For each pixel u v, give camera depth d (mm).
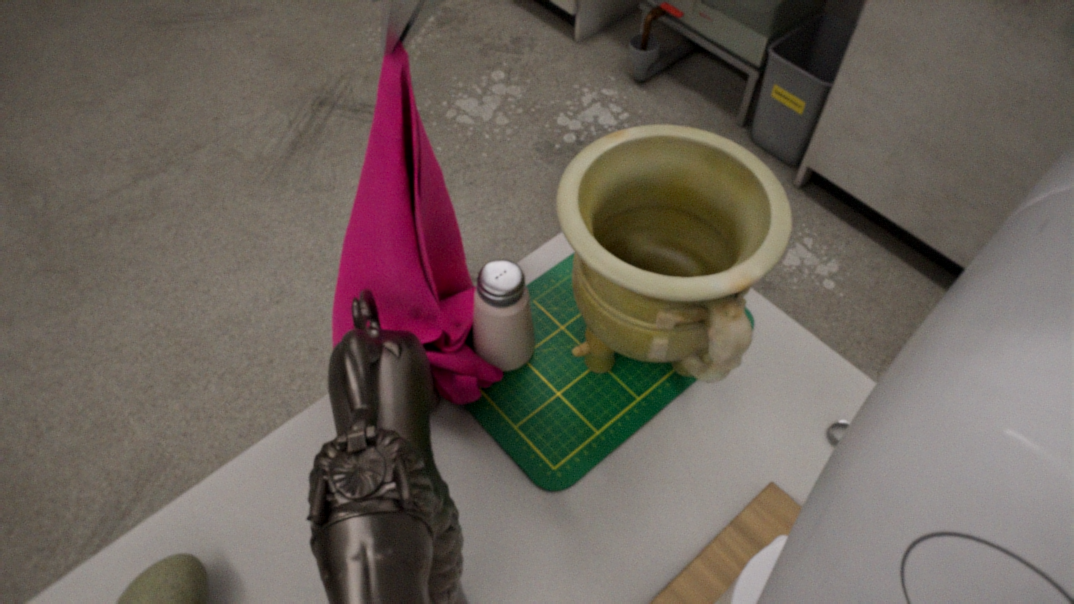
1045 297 141
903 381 154
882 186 1842
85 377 1715
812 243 1968
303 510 617
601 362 678
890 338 1798
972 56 1507
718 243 648
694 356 629
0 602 1427
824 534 172
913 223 1832
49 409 1667
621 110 2264
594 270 527
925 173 1732
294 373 1727
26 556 1478
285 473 635
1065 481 122
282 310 1829
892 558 150
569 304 736
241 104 2266
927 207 1778
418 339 584
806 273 1910
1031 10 1379
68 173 2093
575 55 2417
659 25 2515
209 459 1603
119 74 2345
